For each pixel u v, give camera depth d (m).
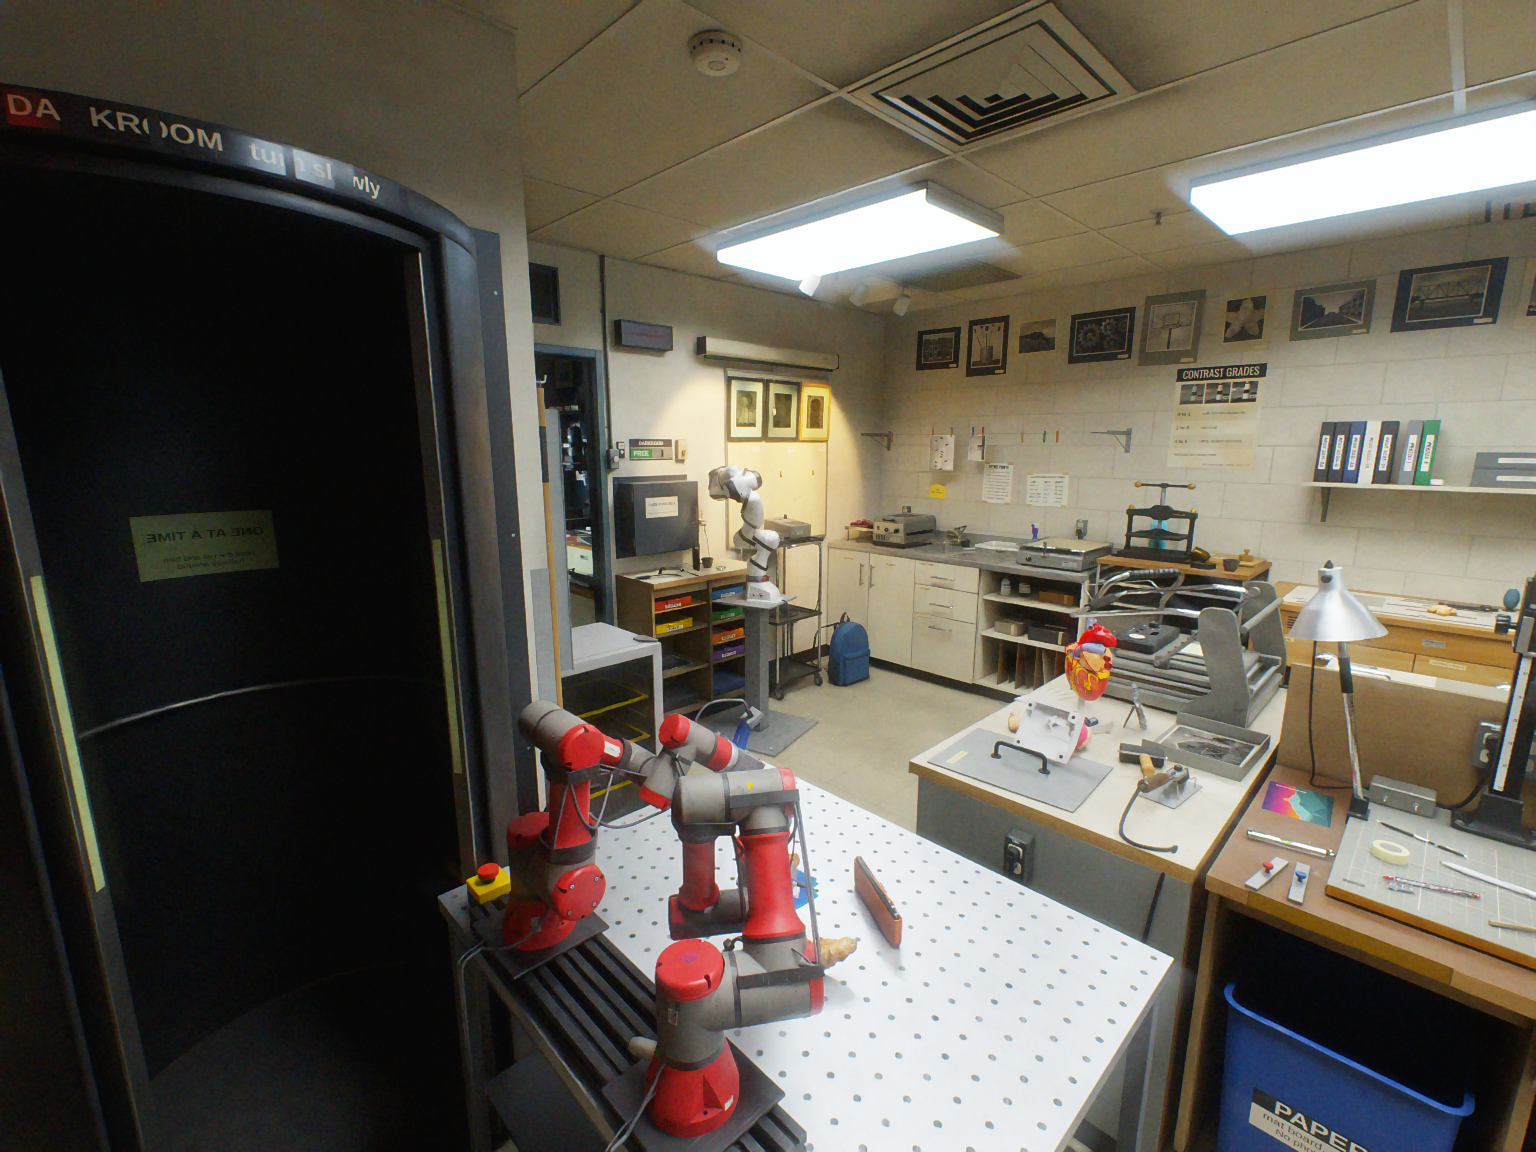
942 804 1.788
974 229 2.896
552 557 1.910
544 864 1.108
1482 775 1.511
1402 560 3.389
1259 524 3.786
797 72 1.814
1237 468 3.819
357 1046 1.889
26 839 1.003
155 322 1.662
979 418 4.874
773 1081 0.954
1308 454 3.594
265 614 1.891
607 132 2.172
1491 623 2.868
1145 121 2.094
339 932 2.121
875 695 4.531
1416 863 1.348
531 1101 1.494
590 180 2.570
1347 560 3.539
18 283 1.456
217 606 1.822
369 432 1.872
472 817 1.477
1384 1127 1.245
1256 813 1.582
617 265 3.660
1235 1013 1.398
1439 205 2.831
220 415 1.769
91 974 1.081
